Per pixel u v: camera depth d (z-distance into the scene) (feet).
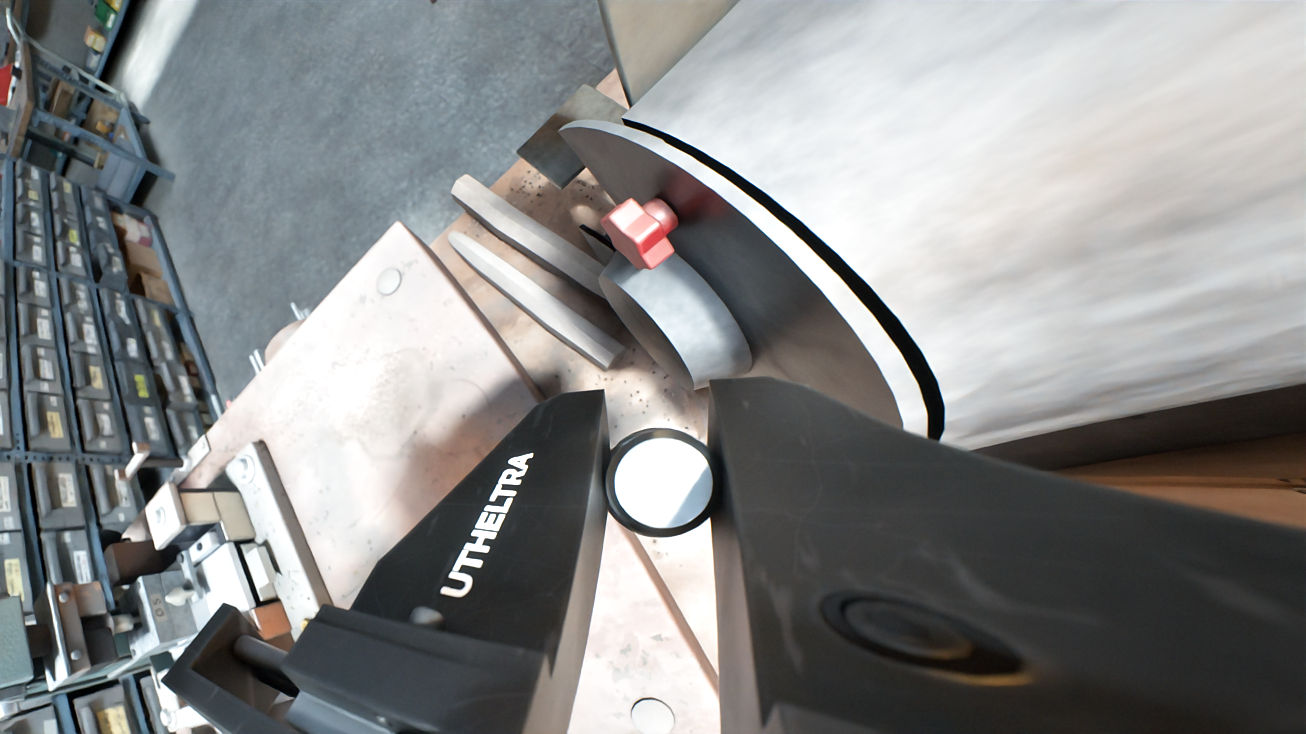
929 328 0.235
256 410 1.359
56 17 10.364
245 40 6.458
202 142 7.221
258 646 0.265
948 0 0.215
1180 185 0.203
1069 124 0.204
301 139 5.420
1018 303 0.224
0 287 4.520
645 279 0.432
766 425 0.193
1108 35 0.200
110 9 9.626
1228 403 0.472
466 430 0.891
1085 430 0.497
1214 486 0.417
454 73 3.864
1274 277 0.214
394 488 1.011
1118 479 0.451
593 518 0.233
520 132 3.448
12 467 3.623
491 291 1.039
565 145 0.580
